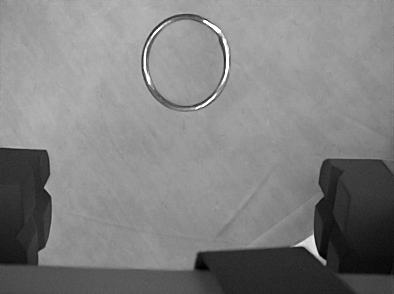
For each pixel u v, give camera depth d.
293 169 0.175
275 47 0.175
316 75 0.170
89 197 0.208
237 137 0.182
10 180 0.084
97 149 0.205
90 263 0.210
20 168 0.088
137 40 0.194
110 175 0.203
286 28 0.173
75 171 0.210
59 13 0.207
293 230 0.177
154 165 0.195
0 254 0.086
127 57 0.196
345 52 0.166
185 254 0.193
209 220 0.188
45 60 0.211
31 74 0.215
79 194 0.210
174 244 0.194
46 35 0.210
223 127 0.183
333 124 0.169
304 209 0.175
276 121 0.176
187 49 0.187
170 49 0.189
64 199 0.213
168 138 0.192
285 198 0.177
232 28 0.180
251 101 0.179
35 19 0.212
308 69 0.171
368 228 0.085
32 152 0.094
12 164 0.089
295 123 0.174
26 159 0.091
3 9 0.218
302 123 0.173
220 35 0.180
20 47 0.216
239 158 0.182
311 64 0.171
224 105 0.183
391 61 0.161
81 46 0.204
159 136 0.193
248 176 0.181
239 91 0.180
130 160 0.199
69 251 0.214
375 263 0.087
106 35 0.199
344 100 0.167
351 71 0.166
